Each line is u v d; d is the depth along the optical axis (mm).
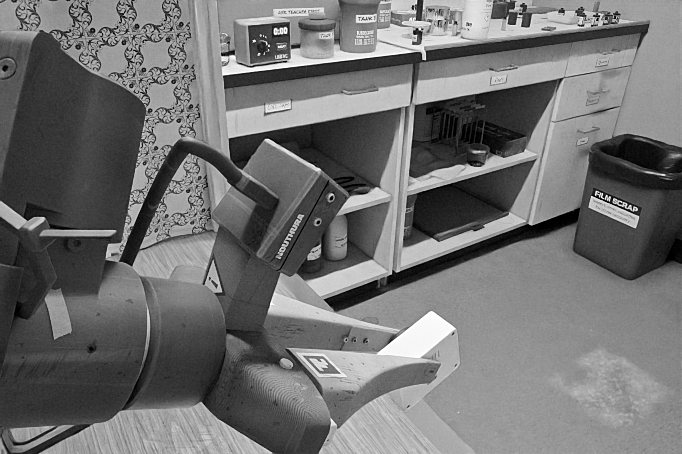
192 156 815
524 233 2465
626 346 1807
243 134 1379
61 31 660
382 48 1577
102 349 172
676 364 1737
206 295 217
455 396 1598
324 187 208
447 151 2188
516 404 1576
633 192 2013
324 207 213
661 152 2159
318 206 211
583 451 1439
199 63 735
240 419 203
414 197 2075
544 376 1678
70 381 167
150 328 195
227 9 1380
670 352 1786
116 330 176
